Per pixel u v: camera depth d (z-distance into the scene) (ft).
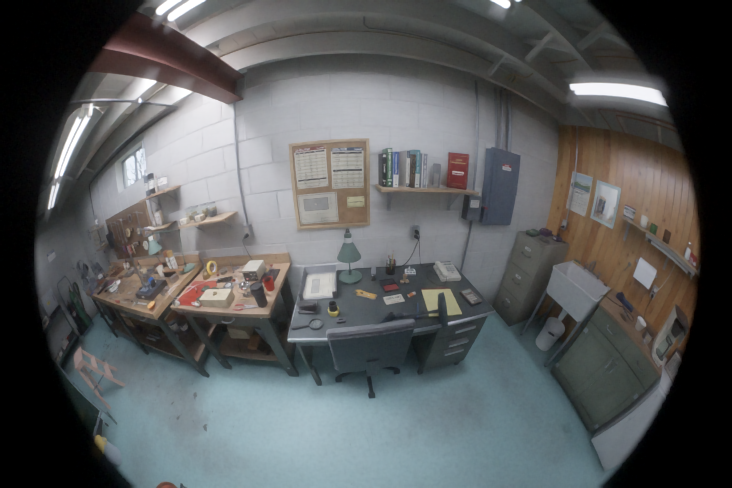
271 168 3.725
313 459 2.350
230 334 4.490
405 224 4.733
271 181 3.856
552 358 3.421
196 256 4.259
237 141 3.283
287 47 2.173
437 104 3.447
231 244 4.360
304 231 4.498
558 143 3.886
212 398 3.120
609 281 2.492
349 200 4.257
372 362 3.041
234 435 2.393
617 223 2.144
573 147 3.275
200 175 3.411
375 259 5.077
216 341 5.027
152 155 2.678
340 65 2.850
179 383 3.049
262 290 3.082
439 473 1.915
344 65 2.860
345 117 3.454
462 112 3.552
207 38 0.915
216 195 3.733
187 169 3.244
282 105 3.127
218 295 3.088
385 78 3.096
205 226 4.011
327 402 3.794
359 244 4.829
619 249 2.122
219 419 2.636
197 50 0.968
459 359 4.279
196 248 4.223
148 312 2.228
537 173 4.409
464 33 1.426
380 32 2.064
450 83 3.182
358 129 3.609
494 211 4.475
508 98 3.173
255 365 4.533
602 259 2.828
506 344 4.899
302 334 3.081
